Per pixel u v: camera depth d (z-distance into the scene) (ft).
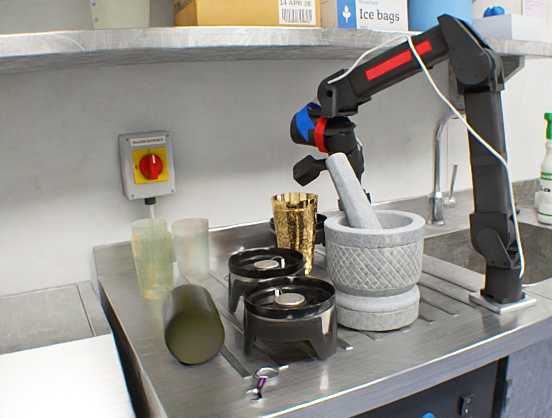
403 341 2.363
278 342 2.434
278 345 2.404
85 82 3.316
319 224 3.579
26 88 3.160
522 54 3.743
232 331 2.577
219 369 2.206
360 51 3.402
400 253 2.372
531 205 4.966
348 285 2.466
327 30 2.993
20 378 2.249
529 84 5.120
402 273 2.405
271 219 3.800
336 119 3.105
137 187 3.402
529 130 5.238
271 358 2.268
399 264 2.388
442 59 2.633
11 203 3.254
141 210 3.650
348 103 2.910
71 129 3.337
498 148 2.484
